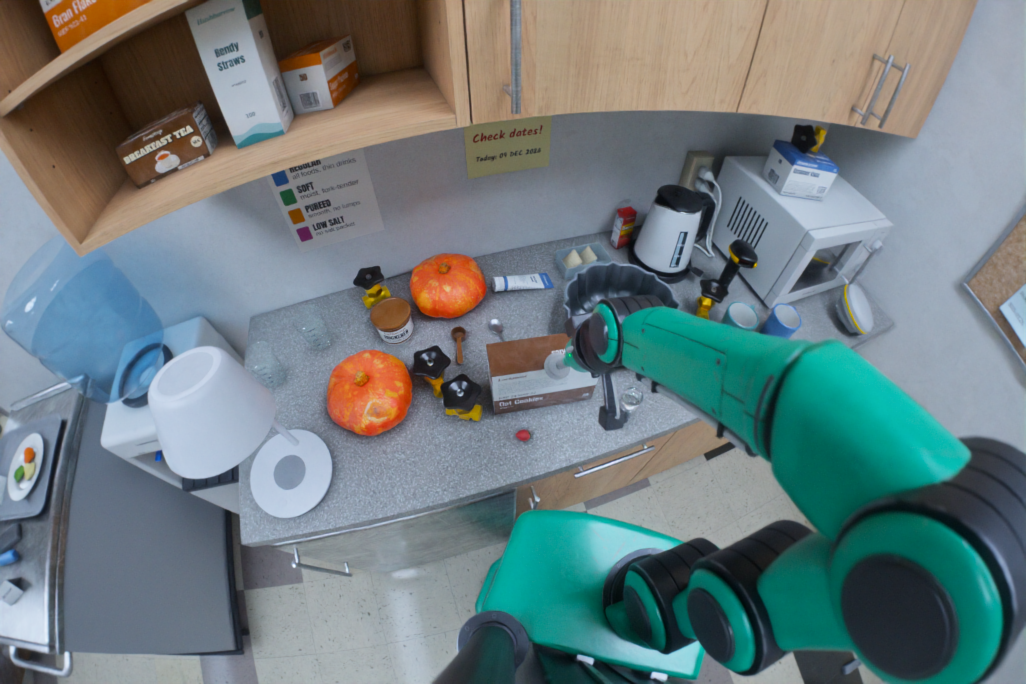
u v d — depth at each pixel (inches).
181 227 26.99
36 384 30.60
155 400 15.21
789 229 30.40
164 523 37.70
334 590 52.04
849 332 34.69
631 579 13.95
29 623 14.83
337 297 38.53
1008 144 15.31
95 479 28.39
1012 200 16.99
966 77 16.72
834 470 4.99
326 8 17.91
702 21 14.93
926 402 32.89
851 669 36.96
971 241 23.29
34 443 25.00
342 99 19.80
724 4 14.11
